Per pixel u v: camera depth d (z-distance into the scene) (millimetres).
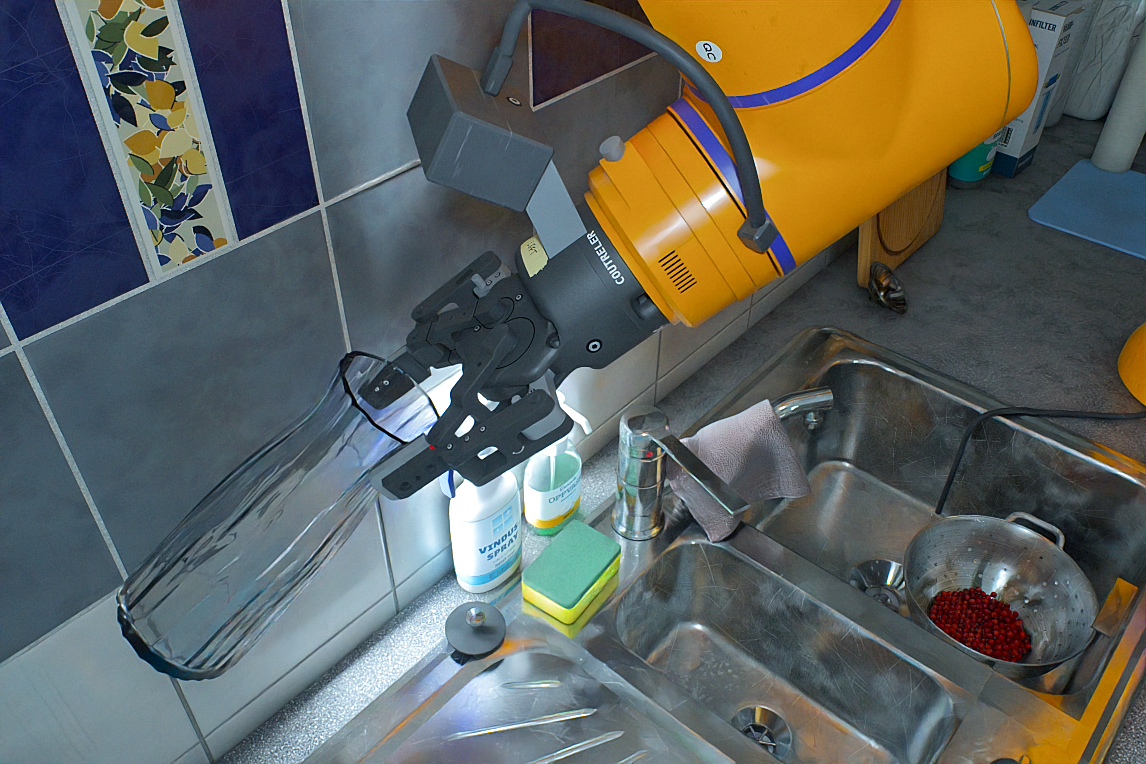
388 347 726
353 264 661
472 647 848
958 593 1101
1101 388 1152
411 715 811
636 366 1050
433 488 853
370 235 661
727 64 377
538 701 829
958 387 1148
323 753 782
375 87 609
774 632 960
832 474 1275
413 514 847
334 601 813
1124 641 871
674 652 1002
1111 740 795
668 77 856
